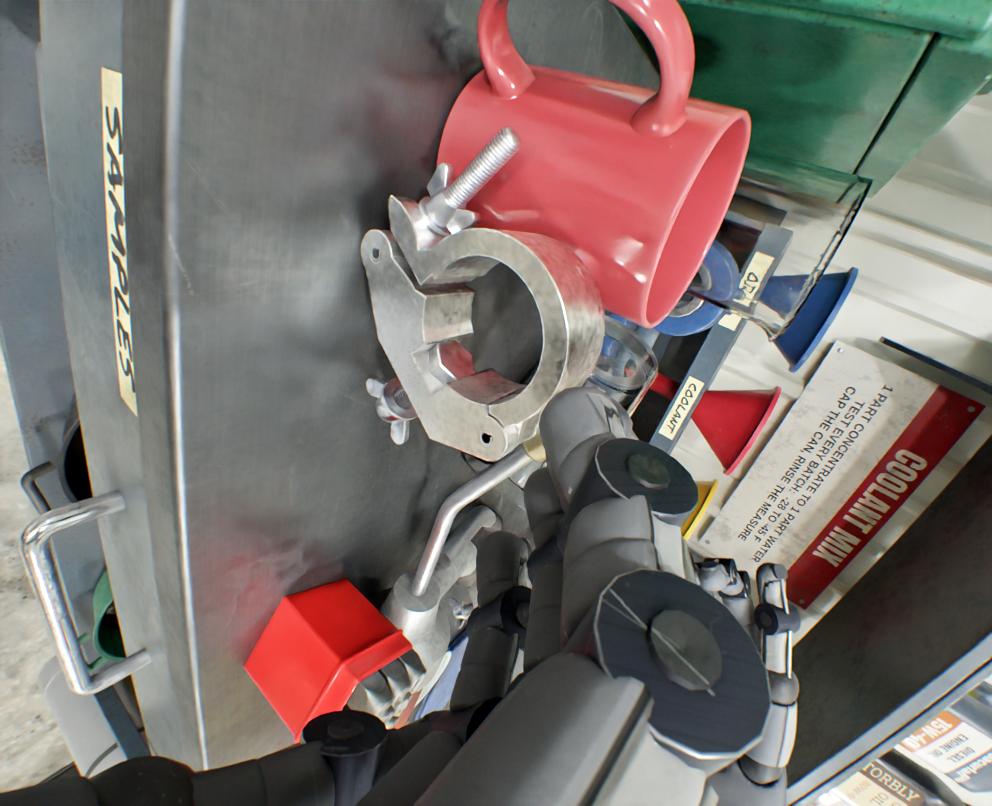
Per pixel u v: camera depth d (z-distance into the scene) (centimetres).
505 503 48.2
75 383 23.6
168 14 8.8
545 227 15.1
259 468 17.2
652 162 12.6
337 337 17.2
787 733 21.0
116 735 87.8
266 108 11.2
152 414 14.2
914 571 52.4
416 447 26.5
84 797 5.1
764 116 37.5
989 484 47.6
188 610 17.8
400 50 13.4
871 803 51.5
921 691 40.3
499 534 11.0
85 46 13.7
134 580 25.9
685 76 11.3
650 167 12.6
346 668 20.7
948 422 54.8
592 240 14.2
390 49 13.1
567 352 12.2
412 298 15.0
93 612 86.4
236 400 14.9
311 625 22.0
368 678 21.0
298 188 13.0
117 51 12.3
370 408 21.1
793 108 33.2
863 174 42.3
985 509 46.0
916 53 19.9
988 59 17.8
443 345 16.2
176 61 9.3
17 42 43.9
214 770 6.4
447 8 13.9
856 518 63.1
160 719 34.1
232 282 12.8
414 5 12.9
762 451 68.8
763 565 23.7
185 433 13.9
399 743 8.3
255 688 25.0
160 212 10.8
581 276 13.4
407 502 29.1
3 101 45.4
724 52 28.3
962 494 51.6
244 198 11.9
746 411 53.5
